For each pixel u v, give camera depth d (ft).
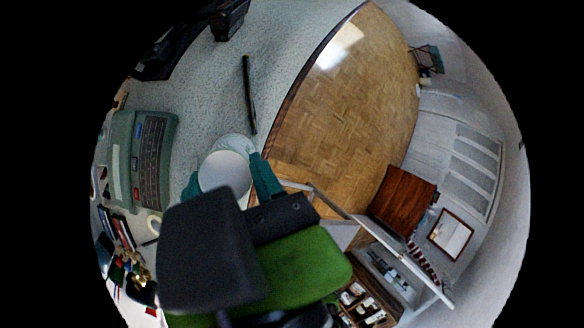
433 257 4.123
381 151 5.012
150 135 0.183
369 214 7.252
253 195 0.748
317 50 0.413
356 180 5.062
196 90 0.284
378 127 4.222
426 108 4.528
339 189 4.811
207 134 0.446
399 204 5.194
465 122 2.384
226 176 0.324
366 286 5.666
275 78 0.454
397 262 9.151
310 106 2.766
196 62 0.174
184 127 0.351
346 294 6.592
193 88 0.266
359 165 4.720
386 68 2.770
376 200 6.271
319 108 2.898
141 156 0.182
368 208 6.607
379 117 3.985
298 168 3.559
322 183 4.258
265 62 0.371
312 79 2.342
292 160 3.349
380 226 6.162
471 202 2.781
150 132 0.176
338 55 2.062
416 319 3.105
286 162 3.295
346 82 2.714
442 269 3.438
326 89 2.649
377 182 6.003
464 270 2.269
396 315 3.792
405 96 4.030
